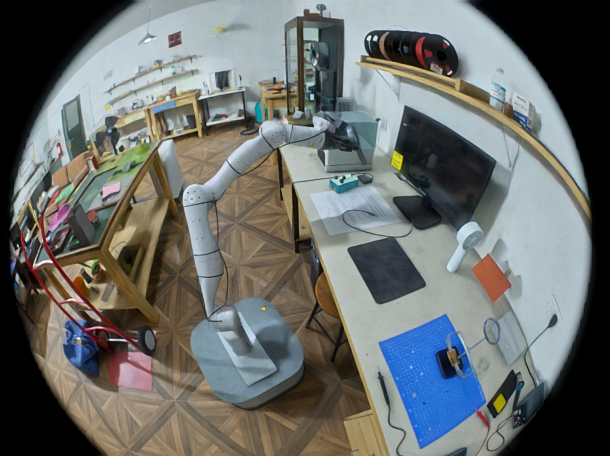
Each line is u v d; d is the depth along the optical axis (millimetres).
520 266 541
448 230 859
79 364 821
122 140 3460
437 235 840
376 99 1278
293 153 1321
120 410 841
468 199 642
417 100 917
